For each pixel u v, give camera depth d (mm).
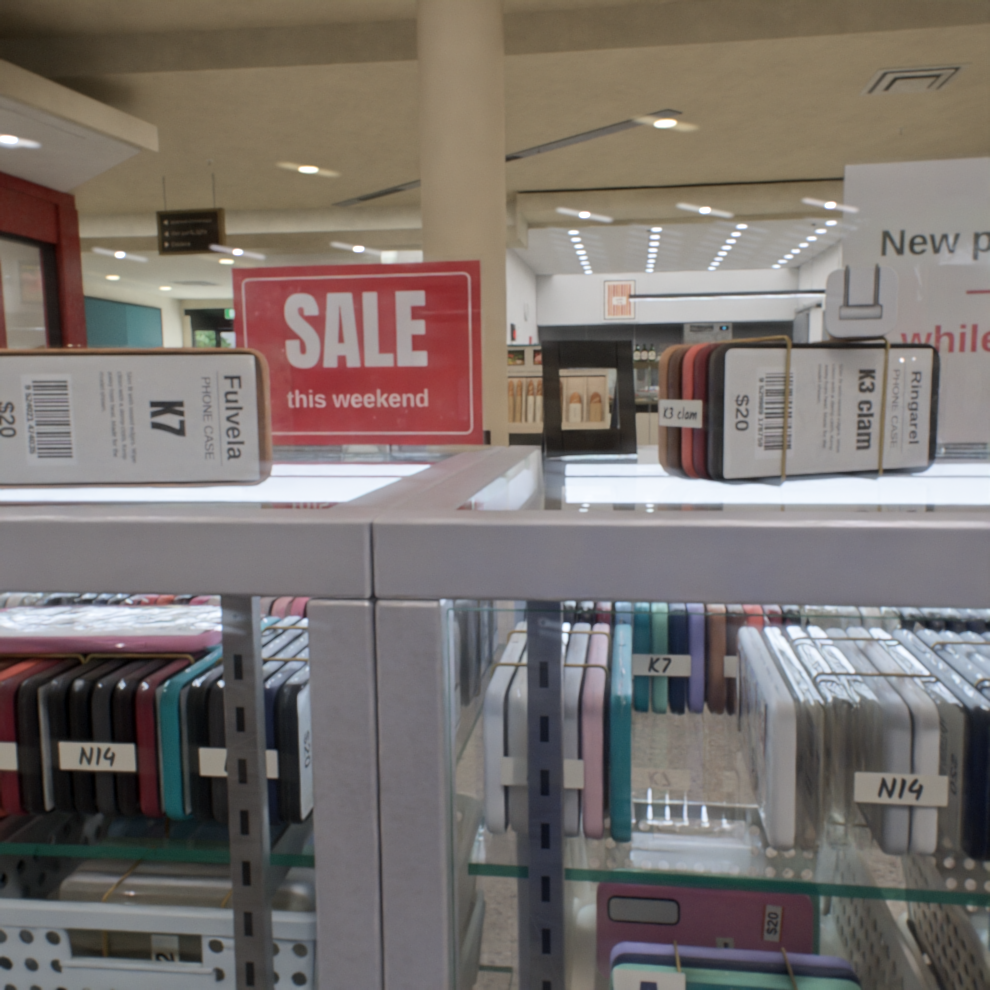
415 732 407
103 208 11441
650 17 6094
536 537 390
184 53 6491
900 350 533
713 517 388
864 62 6499
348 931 421
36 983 518
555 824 433
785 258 14788
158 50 6511
